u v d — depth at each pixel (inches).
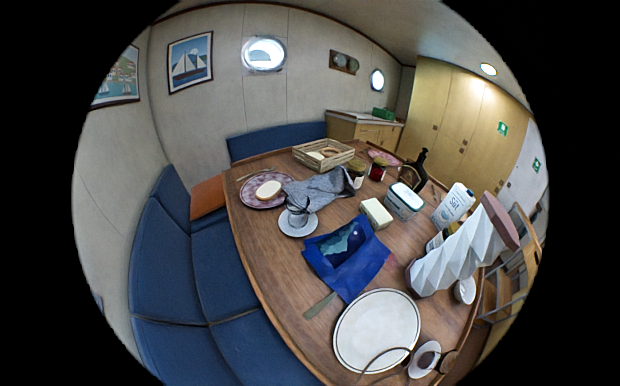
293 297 9.15
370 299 8.44
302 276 10.62
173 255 14.05
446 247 6.32
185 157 28.16
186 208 26.59
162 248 11.79
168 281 9.57
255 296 16.44
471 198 8.39
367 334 6.28
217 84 21.64
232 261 20.36
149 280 5.99
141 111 8.63
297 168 23.75
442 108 33.11
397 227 14.66
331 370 4.06
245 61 20.54
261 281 9.95
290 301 8.86
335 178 17.77
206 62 14.82
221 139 32.91
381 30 17.86
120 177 5.82
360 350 5.23
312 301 8.95
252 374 5.78
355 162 17.71
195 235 23.01
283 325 7.23
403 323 6.31
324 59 30.83
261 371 6.61
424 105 40.52
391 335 5.73
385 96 57.93
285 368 7.69
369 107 57.78
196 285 15.42
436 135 42.91
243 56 19.21
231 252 21.65
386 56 37.31
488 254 2.51
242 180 20.76
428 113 41.02
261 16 10.57
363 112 58.06
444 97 28.95
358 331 6.61
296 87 34.91
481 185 28.05
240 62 20.54
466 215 14.87
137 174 10.57
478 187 29.90
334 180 17.90
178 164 27.55
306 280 10.35
